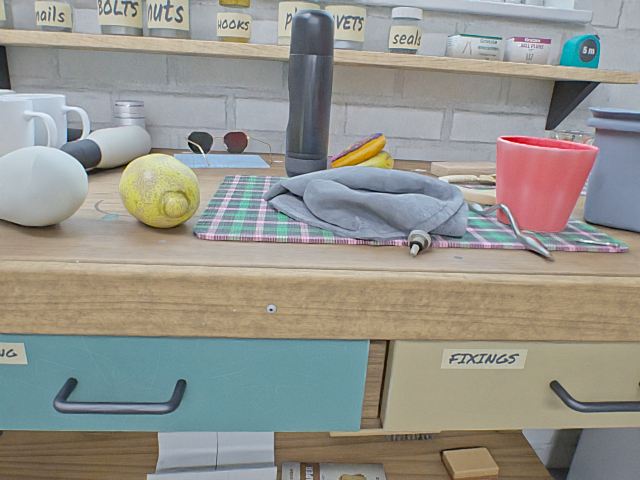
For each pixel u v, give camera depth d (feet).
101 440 3.429
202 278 1.176
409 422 1.489
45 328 1.191
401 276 1.232
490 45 2.709
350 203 1.493
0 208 1.309
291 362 1.379
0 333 1.280
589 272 1.341
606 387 1.502
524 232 1.639
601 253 1.514
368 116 3.122
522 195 1.614
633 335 1.335
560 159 1.509
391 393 1.445
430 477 3.289
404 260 1.347
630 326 1.324
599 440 3.494
